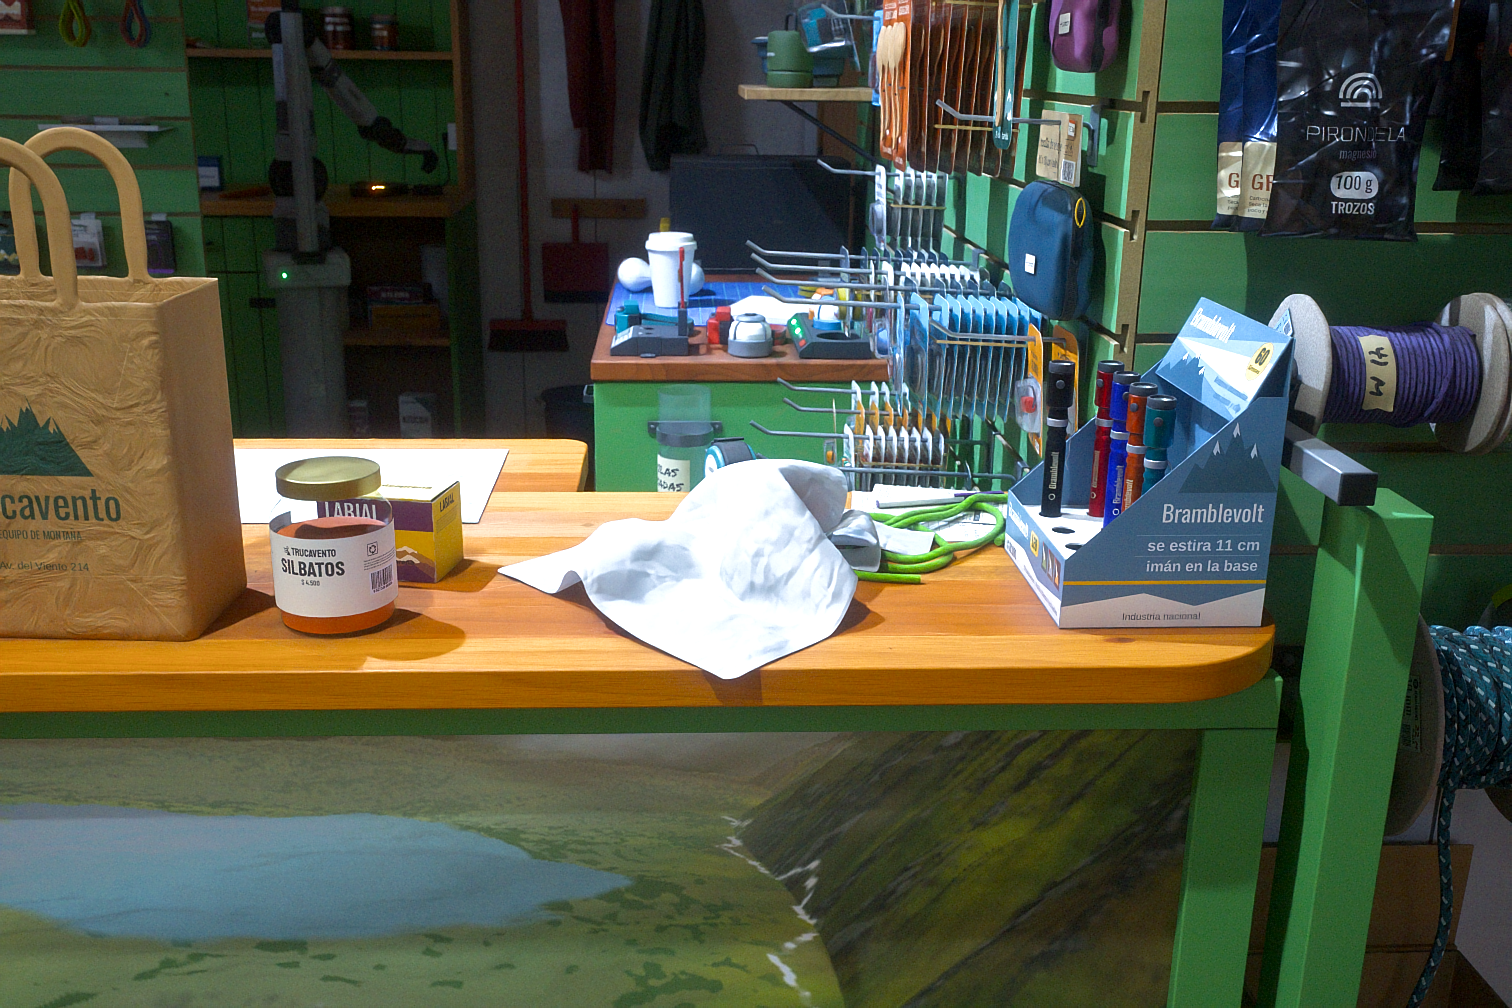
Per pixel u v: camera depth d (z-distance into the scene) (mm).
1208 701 1127
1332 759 1125
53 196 989
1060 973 1207
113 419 1035
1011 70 1294
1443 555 1392
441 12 4591
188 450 1068
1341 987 1187
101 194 3158
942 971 1201
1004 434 1759
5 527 1061
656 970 1189
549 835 1148
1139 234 1287
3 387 1030
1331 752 1127
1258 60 1161
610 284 4884
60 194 989
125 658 1054
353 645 1082
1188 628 1136
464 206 4511
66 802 1120
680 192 2998
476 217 4776
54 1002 1172
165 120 3130
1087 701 1072
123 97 3101
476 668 1045
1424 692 1193
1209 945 1192
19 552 1066
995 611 1166
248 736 1099
